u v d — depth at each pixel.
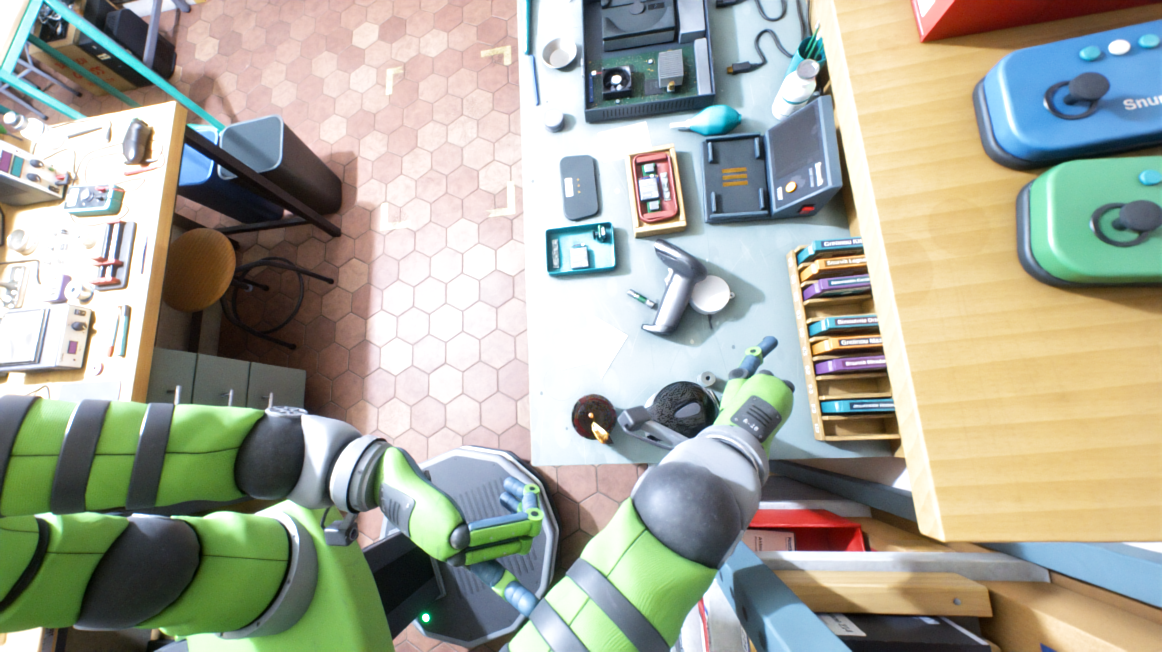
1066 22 0.274
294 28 2.299
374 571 1.102
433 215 1.931
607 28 0.846
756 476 0.323
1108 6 0.267
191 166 1.875
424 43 2.124
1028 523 0.229
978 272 0.256
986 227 0.260
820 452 0.683
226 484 0.329
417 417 1.765
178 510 1.182
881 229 0.270
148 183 1.185
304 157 1.784
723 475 0.323
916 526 0.629
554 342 0.794
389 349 1.845
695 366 0.742
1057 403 0.237
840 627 0.400
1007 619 0.400
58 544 0.392
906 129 0.279
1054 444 0.234
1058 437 0.234
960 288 0.256
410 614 1.168
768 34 0.834
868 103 0.286
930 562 0.451
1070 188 0.235
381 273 1.922
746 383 0.416
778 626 0.253
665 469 0.304
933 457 0.242
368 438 0.358
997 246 0.257
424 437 1.744
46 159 1.276
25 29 1.397
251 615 0.560
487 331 1.782
